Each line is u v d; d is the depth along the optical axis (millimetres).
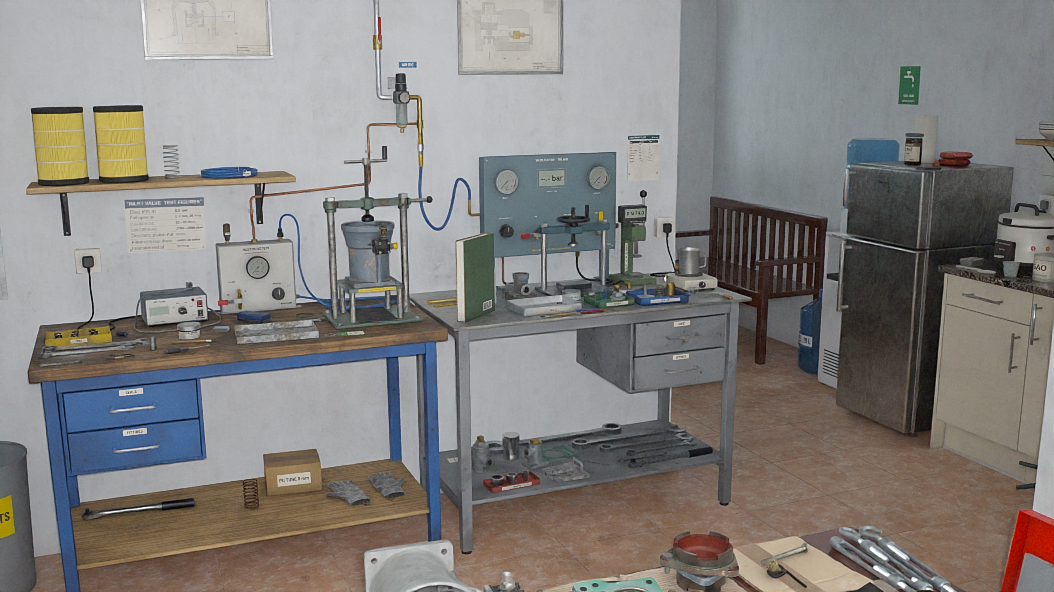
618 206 4141
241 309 3672
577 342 4214
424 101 3868
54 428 3036
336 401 3966
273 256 3683
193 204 3618
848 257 5009
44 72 3353
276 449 3911
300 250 3798
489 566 3574
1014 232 4284
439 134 3915
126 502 3634
